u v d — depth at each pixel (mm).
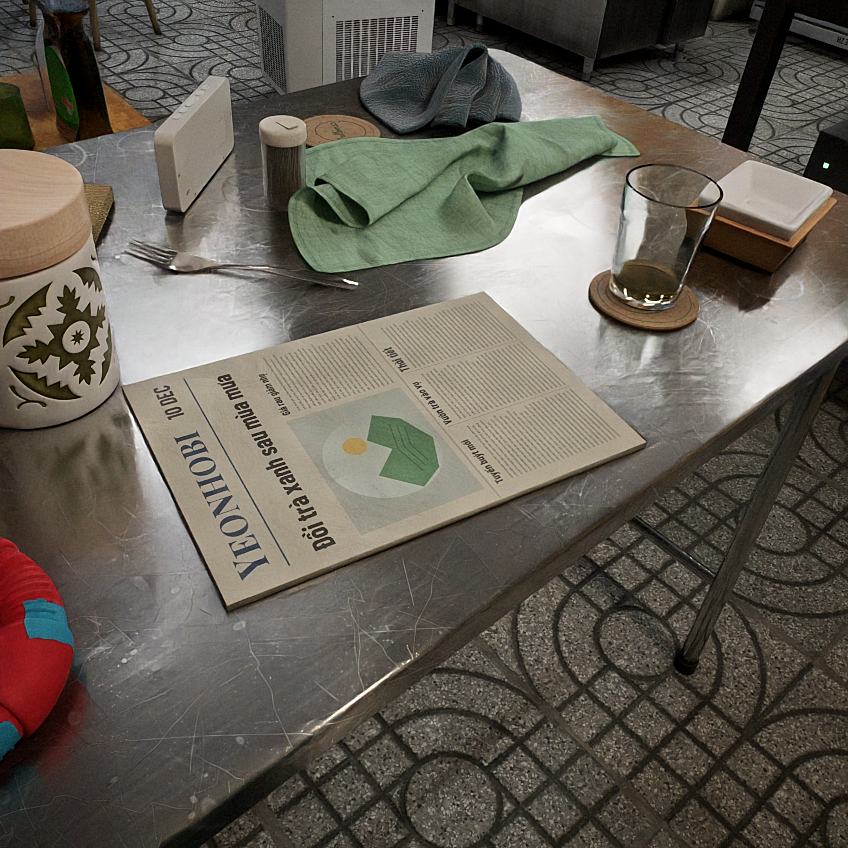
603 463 546
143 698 400
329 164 837
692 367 633
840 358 694
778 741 1221
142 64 3000
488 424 558
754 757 1200
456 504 502
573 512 512
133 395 552
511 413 569
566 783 1150
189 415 542
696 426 582
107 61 2996
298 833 1073
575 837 1096
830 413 1806
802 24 3701
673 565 1454
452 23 3602
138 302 640
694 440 571
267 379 575
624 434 561
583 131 914
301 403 559
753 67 1539
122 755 378
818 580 1455
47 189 475
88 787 367
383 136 904
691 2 3270
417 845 1073
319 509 490
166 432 529
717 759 1193
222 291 660
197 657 418
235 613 439
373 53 2652
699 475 1629
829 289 736
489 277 707
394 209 780
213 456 516
